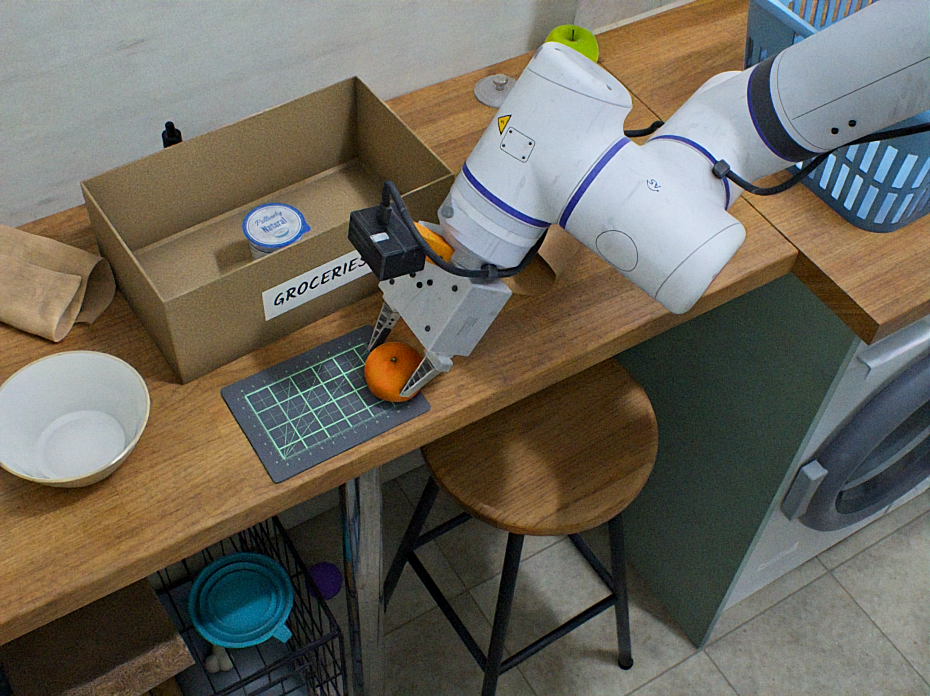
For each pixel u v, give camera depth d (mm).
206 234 1287
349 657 1930
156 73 1249
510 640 1963
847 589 2056
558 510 1370
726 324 1511
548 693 1905
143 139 1302
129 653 1375
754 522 1641
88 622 1402
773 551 1884
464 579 2033
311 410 1138
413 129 1426
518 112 981
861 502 1839
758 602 2031
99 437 1100
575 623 1722
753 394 1518
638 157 976
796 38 1450
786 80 951
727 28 1597
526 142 979
